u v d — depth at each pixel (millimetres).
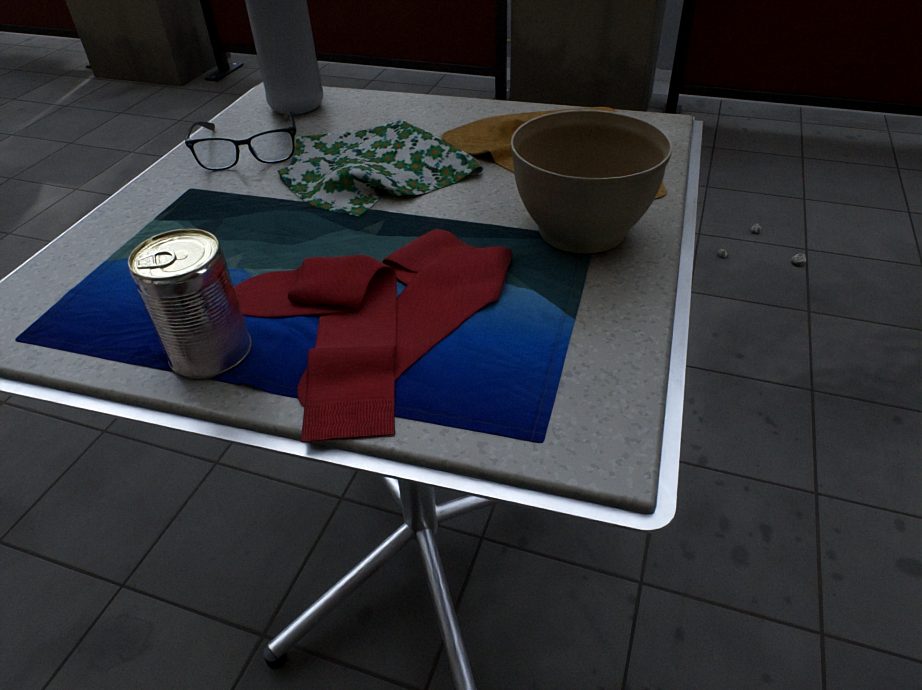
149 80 3176
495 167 894
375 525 1347
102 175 2505
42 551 1330
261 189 872
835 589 1214
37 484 1453
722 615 1186
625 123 750
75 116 2923
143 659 1165
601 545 1296
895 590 1208
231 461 1481
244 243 776
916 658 1120
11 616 1232
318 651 1164
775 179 2306
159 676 1142
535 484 519
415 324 655
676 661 1130
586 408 571
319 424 565
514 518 1347
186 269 553
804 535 1296
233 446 1512
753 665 1121
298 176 884
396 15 2795
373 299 686
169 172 916
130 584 1271
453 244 748
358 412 571
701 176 2339
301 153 938
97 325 676
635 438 545
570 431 552
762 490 1375
